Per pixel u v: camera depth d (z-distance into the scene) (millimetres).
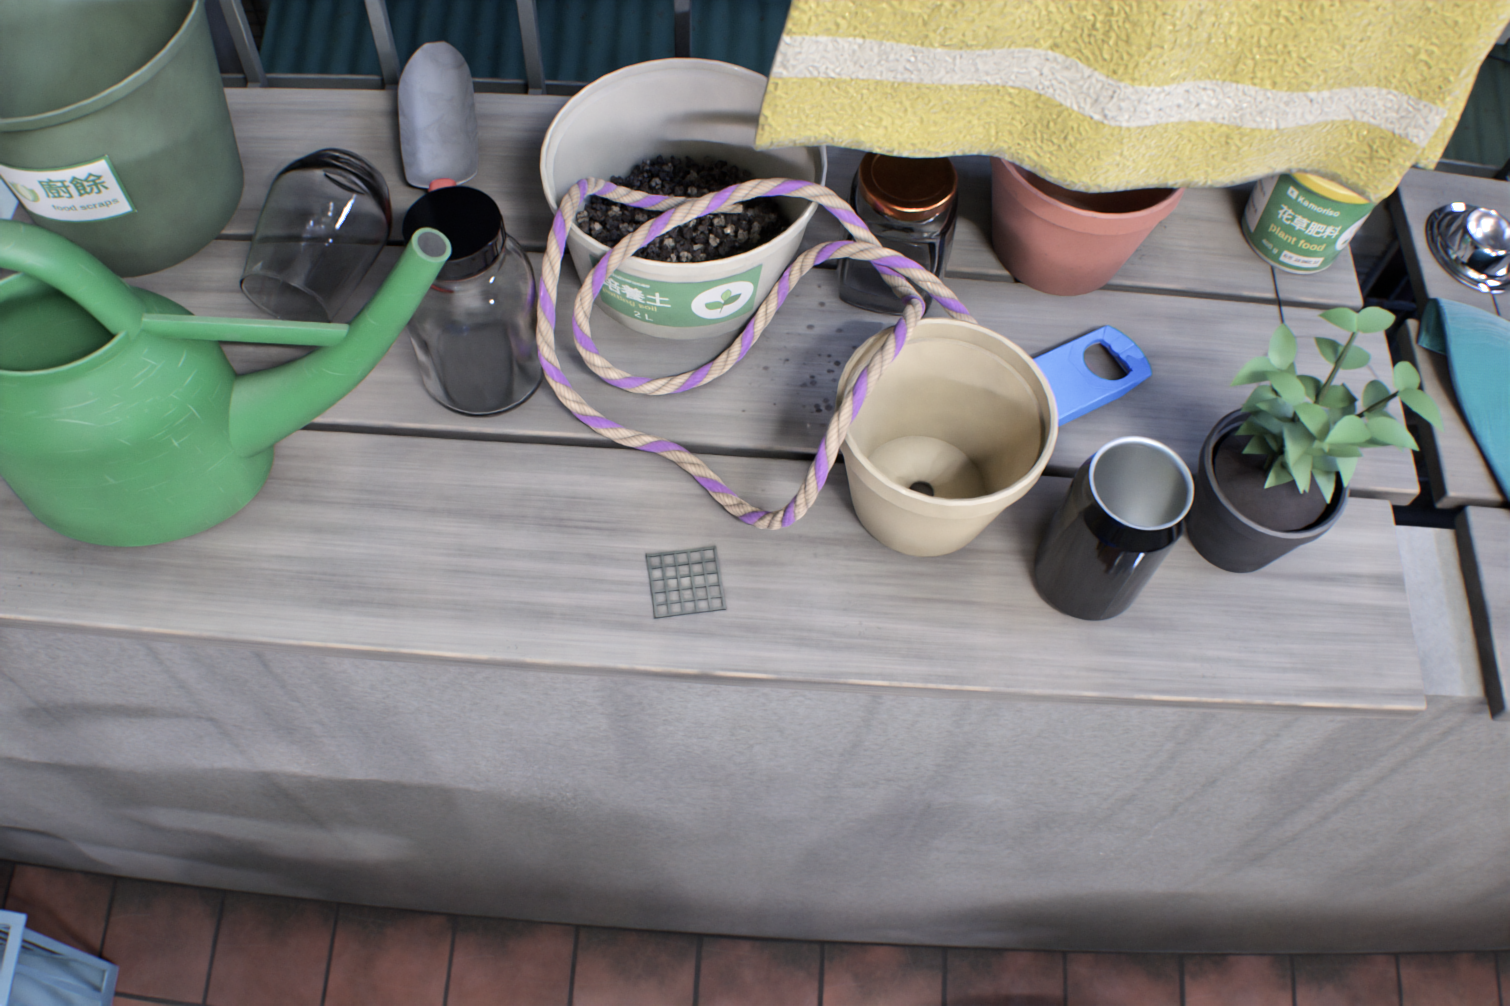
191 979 1566
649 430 825
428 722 924
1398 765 899
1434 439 838
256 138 940
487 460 812
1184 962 1602
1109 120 562
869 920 1485
